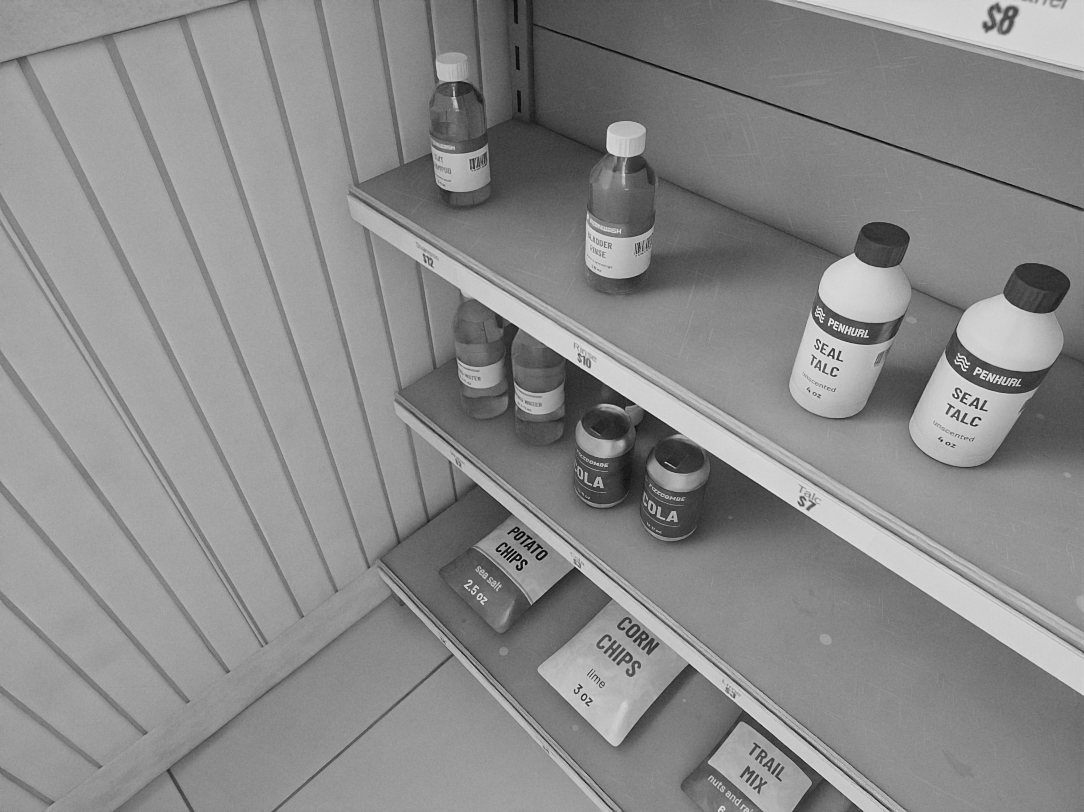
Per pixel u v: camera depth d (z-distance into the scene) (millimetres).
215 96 654
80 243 637
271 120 702
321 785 1065
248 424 870
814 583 781
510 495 881
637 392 577
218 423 838
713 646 733
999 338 427
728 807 887
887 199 616
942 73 537
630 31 717
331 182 785
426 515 1249
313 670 1187
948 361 462
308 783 1067
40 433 696
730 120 687
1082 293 545
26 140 571
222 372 807
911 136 576
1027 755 656
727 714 990
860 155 614
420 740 1107
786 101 637
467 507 1241
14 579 754
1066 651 409
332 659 1199
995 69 512
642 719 986
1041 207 535
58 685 865
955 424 472
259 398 864
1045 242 545
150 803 1049
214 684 1069
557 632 1077
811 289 638
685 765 944
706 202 744
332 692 1161
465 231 712
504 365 922
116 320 694
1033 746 661
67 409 703
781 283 645
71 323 666
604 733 947
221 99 659
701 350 583
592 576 816
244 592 1016
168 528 864
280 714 1137
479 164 714
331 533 1087
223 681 1077
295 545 1042
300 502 1006
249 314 795
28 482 712
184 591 934
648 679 977
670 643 761
